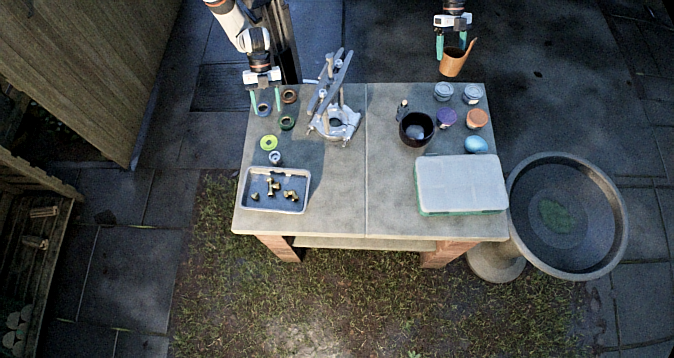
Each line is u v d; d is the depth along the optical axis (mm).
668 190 1759
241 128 2227
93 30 1752
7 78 1272
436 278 1742
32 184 2015
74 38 1620
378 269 1791
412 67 2278
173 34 2658
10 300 1731
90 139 1786
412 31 2405
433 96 1229
